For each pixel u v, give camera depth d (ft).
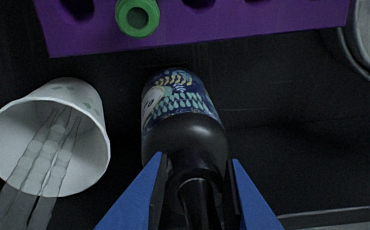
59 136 0.708
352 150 0.681
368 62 0.621
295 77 0.738
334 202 0.551
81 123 0.713
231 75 0.716
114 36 0.517
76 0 0.587
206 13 0.516
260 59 0.706
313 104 0.779
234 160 0.392
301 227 0.545
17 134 0.613
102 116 0.620
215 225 0.355
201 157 0.419
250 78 0.725
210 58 0.691
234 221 0.304
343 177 0.606
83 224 0.537
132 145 0.744
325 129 0.761
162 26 0.518
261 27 0.538
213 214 0.368
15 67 0.652
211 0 0.527
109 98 0.708
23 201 0.597
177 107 0.483
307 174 0.619
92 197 0.594
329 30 0.639
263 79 0.730
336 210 0.538
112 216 0.276
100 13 0.498
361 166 0.633
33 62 0.651
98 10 0.495
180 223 0.525
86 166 0.630
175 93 0.530
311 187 0.586
